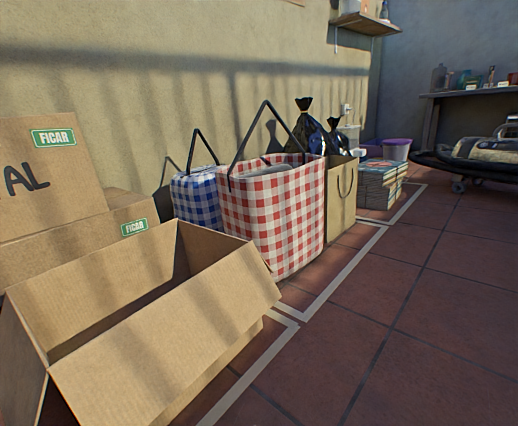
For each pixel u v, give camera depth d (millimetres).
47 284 507
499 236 925
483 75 1809
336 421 441
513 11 1766
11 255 510
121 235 662
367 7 1772
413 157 1469
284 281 804
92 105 820
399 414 442
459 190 1333
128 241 613
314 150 1271
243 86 1249
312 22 1532
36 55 704
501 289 687
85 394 313
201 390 512
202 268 717
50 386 550
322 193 839
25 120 491
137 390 346
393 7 2169
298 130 1322
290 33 1414
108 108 854
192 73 1044
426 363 520
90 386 318
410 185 1520
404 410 446
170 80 985
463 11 1918
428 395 465
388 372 510
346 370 522
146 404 348
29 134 499
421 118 2321
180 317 407
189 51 1016
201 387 510
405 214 1165
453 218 1086
